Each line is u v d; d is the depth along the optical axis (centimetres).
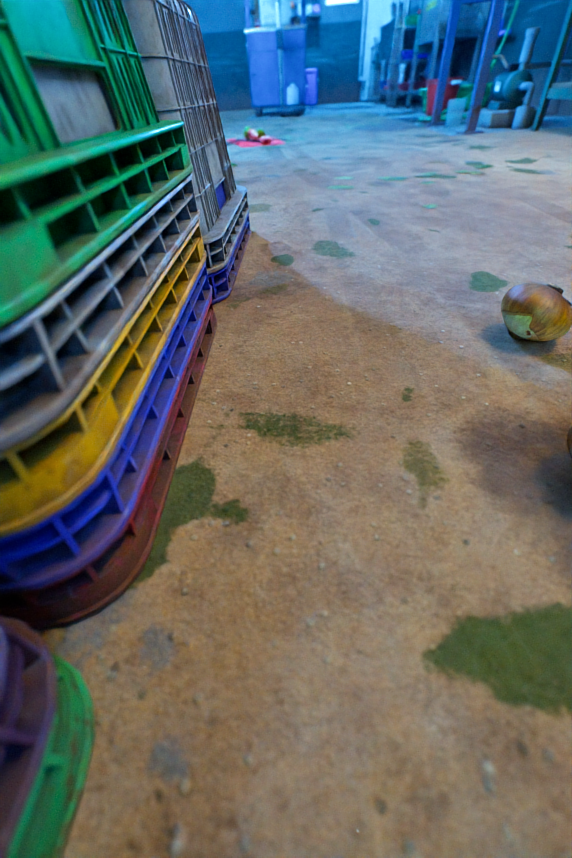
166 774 19.6
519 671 22.2
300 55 476.9
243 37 711.5
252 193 129.8
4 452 17.3
